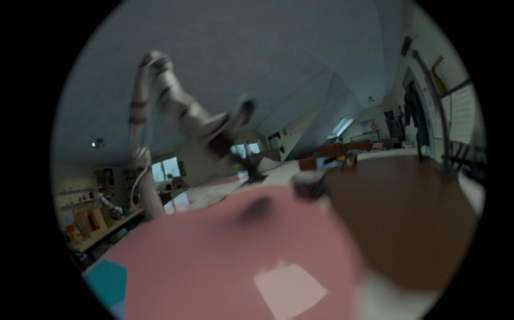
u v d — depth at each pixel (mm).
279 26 296
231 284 52
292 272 65
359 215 108
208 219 223
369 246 50
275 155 2876
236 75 938
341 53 511
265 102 1877
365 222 88
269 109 2262
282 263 81
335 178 298
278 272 69
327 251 78
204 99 1173
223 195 380
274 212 213
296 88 1514
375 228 66
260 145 3916
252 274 69
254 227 171
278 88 1453
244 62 754
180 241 119
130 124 113
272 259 91
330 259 65
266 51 645
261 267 80
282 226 158
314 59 774
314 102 1644
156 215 212
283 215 192
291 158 3456
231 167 3176
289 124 2573
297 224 152
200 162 2694
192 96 980
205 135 173
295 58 780
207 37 282
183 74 555
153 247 69
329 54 584
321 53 595
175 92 139
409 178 80
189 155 2524
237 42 454
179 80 597
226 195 414
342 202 164
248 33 374
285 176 535
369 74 703
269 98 1747
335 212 145
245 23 235
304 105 1830
